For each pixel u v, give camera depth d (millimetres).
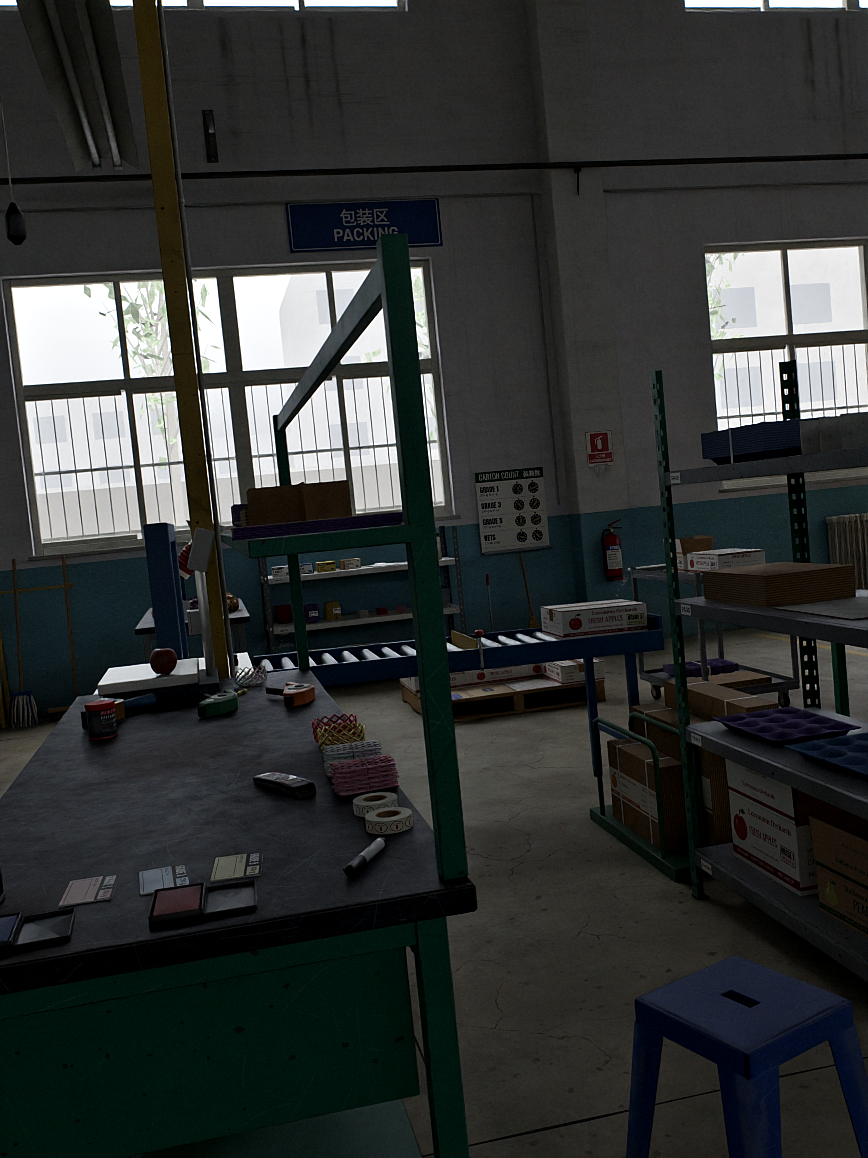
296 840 1765
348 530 1455
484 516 9268
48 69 2841
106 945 1387
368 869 1586
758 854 3306
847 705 4766
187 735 2768
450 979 1512
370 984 1538
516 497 9321
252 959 1454
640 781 4036
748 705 3821
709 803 3808
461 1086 1524
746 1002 2084
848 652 8032
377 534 1461
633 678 4640
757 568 3328
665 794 3868
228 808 2008
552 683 7091
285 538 1435
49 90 2950
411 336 1459
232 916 1447
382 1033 1546
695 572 6085
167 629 4038
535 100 9150
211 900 1509
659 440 3449
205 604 3461
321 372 2321
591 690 5173
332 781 2065
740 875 3290
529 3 9038
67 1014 1451
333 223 8892
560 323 9139
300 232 8839
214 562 3818
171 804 2078
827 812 3085
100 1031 1462
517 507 9320
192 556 3347
